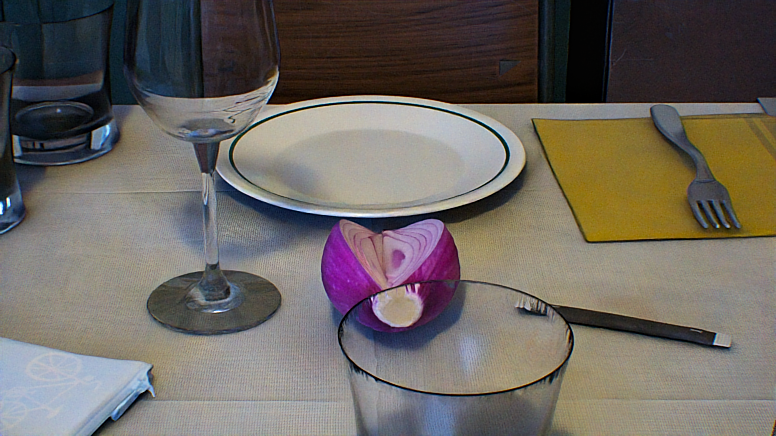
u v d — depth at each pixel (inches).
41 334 31.05
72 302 32.30
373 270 29.58
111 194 37.38
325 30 55.85
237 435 27.67
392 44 56.13
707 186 36.56
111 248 34.66
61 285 33.01
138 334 31.05
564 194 37.28
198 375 29.58
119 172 38.62
